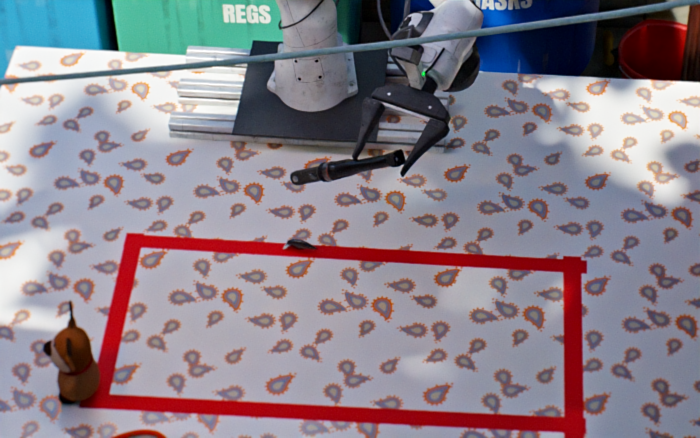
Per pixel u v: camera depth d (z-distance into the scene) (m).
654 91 3.928
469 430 3.245
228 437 3.231
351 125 3.776
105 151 3.782
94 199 3.676
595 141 3.810
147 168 3.744
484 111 3.879
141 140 3.807
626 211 3.657
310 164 3.755
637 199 3.682
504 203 3.673
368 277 3.521
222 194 3.689
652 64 5.194
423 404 3.289
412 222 3.632
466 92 3.924
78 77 2.136
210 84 3.881
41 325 3.425
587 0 4.811
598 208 3.663
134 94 3.915
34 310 3.453
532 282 3.512
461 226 3.624
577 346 3.392
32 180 3.716
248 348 3.386
